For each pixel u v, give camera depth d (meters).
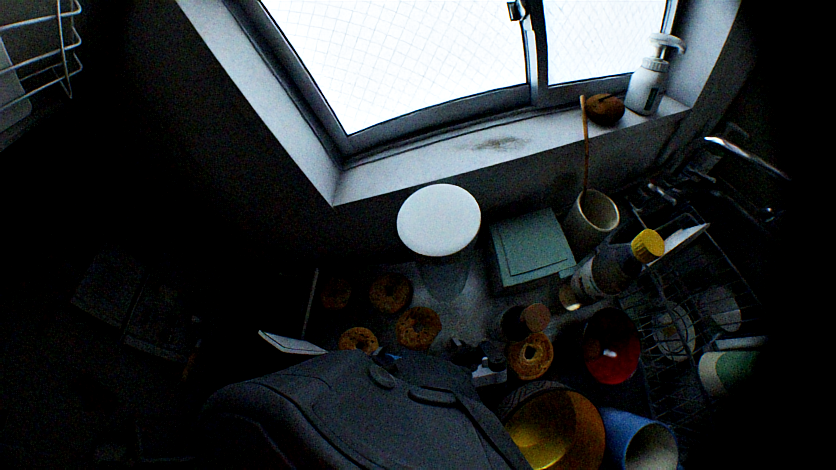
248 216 0.383
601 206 0.109
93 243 0.283
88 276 0.208
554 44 0.103
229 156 0.256
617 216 0.075
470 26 0.159
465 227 0.144
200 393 0.619
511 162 0.182
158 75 0.146
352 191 0.302
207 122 0.211
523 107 0.213
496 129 0.225
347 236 0.374
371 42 0.216
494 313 0.217
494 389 0.052
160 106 0.187
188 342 0.492
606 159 0.110
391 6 0.168
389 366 0.061
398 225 0.185
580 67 0.099
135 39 0.093
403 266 0.386
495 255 0.208
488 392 0.127
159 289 0.478
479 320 0.226
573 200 0.193
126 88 0.149
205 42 0.123
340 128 0.316
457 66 0.213
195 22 0.105
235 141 0.233
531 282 0.162
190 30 0.107
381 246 0.386
